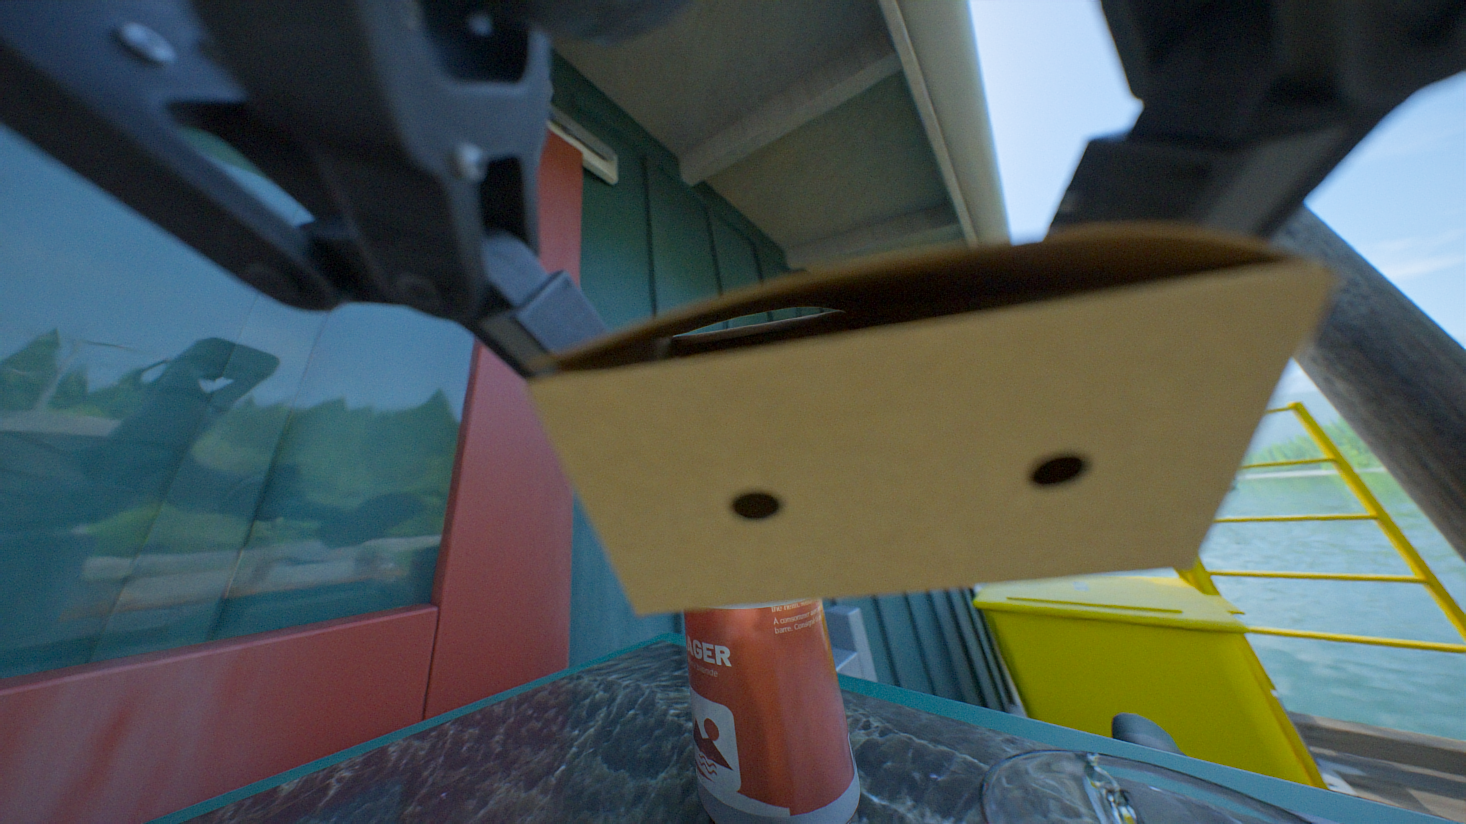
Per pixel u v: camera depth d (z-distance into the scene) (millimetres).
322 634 264
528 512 393
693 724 151
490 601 341
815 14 693
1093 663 978
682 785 162
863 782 157
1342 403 1482
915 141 930
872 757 172
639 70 858
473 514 356
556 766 181
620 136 936
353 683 266
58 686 194
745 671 139
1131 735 359
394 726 273
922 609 1290
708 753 138
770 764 127
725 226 1235
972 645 1546
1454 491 1269
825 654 150
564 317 62
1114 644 959
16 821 176
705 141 1036
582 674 289
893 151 970
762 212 1315
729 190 1226
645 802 154
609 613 493
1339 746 1174
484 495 369
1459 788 1053
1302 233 1567
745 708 135
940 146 819
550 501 414
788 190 1181
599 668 298
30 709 187
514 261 55
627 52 820
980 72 732
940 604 1441
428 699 291
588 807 154
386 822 153
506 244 54
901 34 617
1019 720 196
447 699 298
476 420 388
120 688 205
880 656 967
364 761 196
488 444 388
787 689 136
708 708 142
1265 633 1380
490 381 413
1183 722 868
